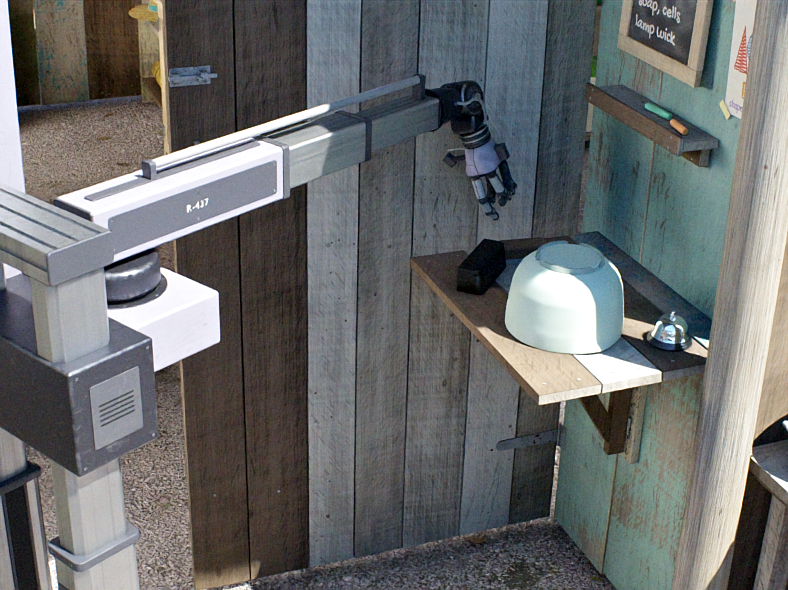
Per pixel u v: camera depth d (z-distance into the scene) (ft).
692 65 7.747
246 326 8.971
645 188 8.681
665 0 7.969
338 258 9.007
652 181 8.587
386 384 9.601
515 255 8.801
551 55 8.934
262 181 7.004
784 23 6.409
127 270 6.408
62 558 6.314
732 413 7.378
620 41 8.485
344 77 8.454
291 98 8.382
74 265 5.670
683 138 7.681
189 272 8.644
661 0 8.010
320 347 9.259
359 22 8.329
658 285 8.562
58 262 5.595
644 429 9.129
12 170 6.433
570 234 9.630
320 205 8.783
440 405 9.862
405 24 8.450
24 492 6.951
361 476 9.878
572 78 9.073
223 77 8.159
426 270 8.705
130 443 6.172
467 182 9.123
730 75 7.575
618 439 9.192
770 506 8.200
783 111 6.599
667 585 9.098
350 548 10.141
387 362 9.522
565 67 9.015
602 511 9.899
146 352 6.072
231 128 8.323
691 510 7.767
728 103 7.632
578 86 9.118
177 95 8.099
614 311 7.713
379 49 8.458
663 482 8.974
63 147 18.762
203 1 7.904
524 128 9.105
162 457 11.552
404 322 9.428
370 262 9.113
